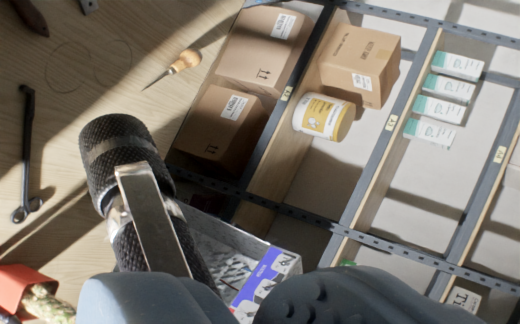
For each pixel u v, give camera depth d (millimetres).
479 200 1510
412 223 1993
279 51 1906
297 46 1933
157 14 591
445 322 52
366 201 1645
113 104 591
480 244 1893
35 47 455
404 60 2130
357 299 57
